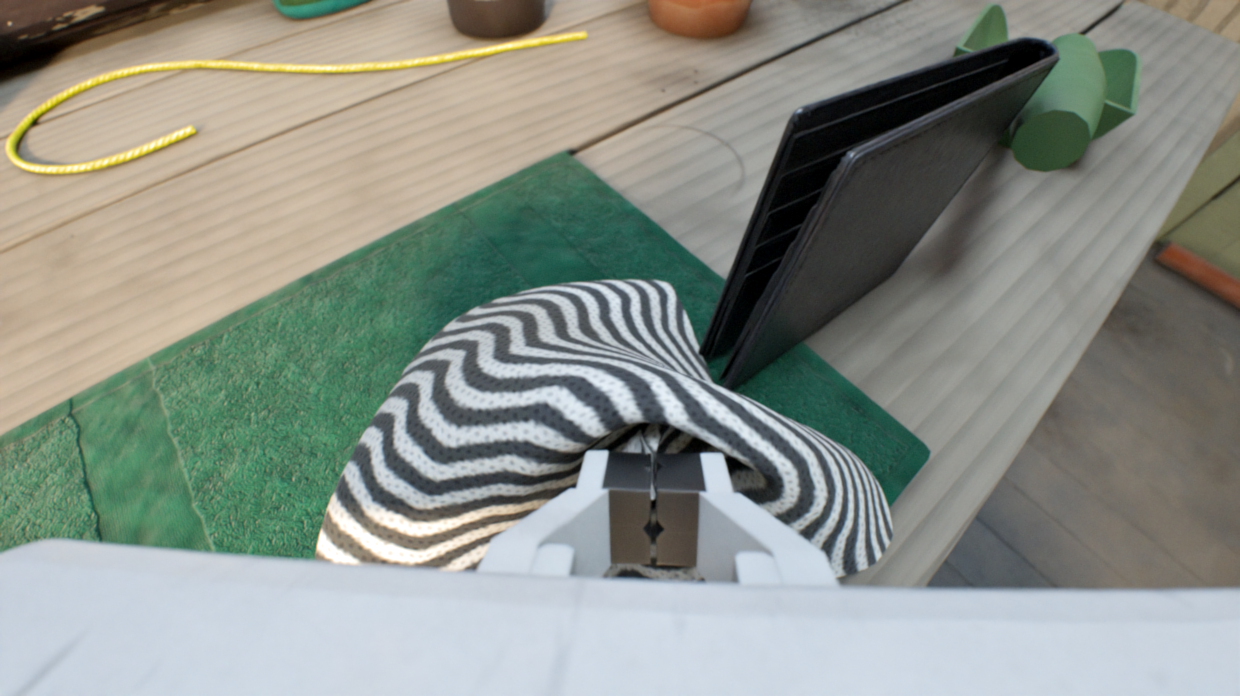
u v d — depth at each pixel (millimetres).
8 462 149
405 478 110
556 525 78
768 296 126
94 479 147
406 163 243
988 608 50
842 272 143
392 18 337
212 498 145
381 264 199
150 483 147
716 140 259
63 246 209
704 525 87
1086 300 202
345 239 213
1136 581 912
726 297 145
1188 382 1175
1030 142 145
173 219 219
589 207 220
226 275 200
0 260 204
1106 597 51
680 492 88
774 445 105
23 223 218
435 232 210
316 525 142
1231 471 1042
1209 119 296
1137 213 237
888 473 154
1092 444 1076
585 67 299
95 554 61
